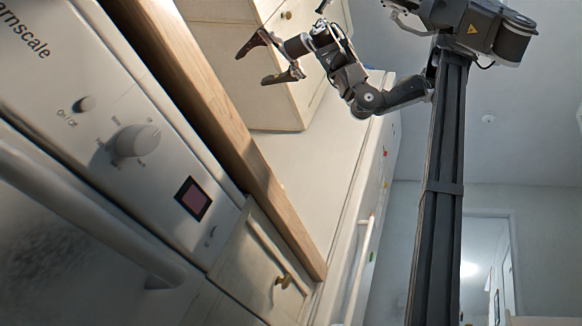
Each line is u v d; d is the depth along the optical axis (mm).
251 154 633
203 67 499
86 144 358
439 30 590
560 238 3206
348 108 1622
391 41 2324
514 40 538
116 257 403
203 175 531
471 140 3081
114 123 386
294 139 1465
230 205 601
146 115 426
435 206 497
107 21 377
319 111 1594
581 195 3563
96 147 369
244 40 1146
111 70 379
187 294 518
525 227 3258
